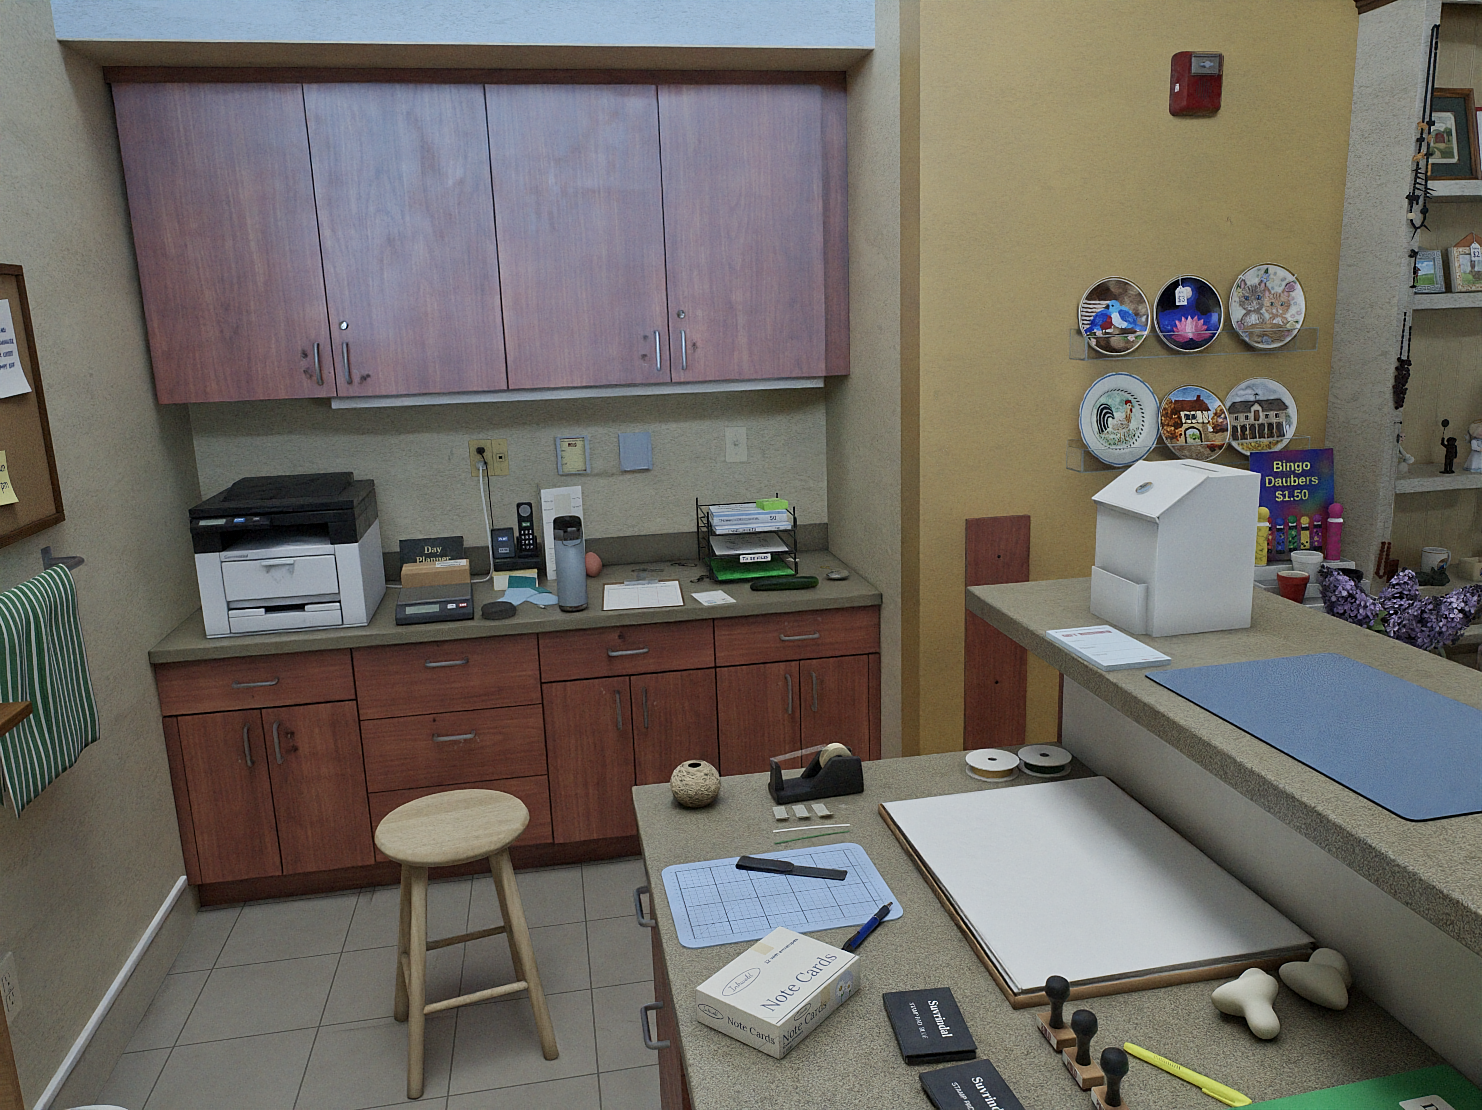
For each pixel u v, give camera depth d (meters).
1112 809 1.710
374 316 2.998
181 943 2.853
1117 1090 1.085
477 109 2.939
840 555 3.570
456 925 2.916
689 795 1.787
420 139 2.928
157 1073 2.374
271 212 2.898
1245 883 1.497
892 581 3.038
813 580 3.185
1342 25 2.714
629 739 3.106
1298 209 2.793
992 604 1.831
